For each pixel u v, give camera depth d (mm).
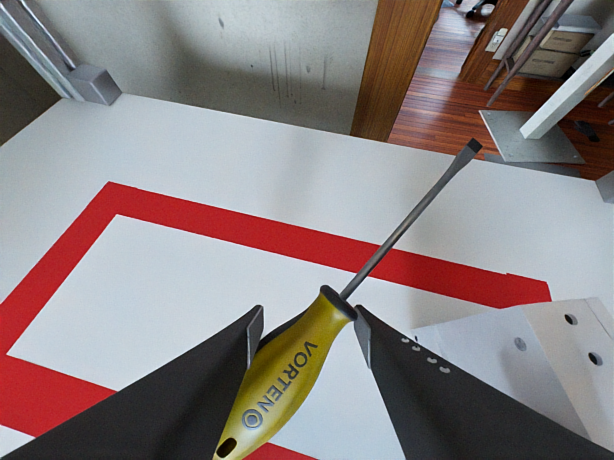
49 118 336
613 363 95
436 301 224
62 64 319
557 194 290
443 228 263
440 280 234
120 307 215
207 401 62
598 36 1609
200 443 58
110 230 253
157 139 321
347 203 277
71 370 191
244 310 216
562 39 1467
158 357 197
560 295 230
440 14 2639
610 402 89
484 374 129
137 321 210
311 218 266
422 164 310
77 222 256
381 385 87
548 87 1898
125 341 202
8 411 178
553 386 94
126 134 324
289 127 339
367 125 702
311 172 299
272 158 309
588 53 1541
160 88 790
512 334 110
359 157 313
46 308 213
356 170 302
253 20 559
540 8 1497
